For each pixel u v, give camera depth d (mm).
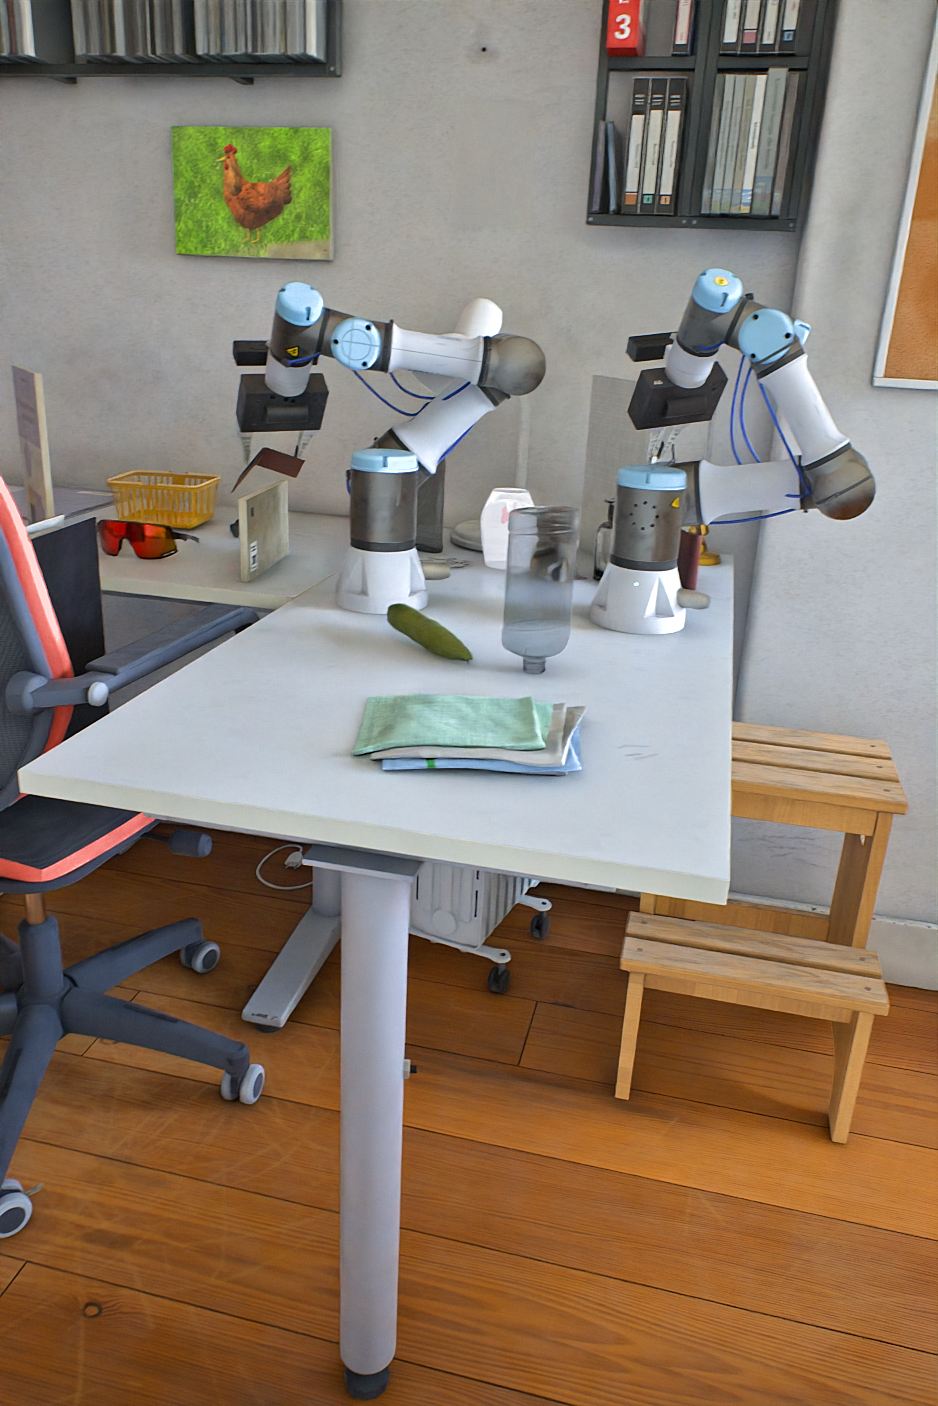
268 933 1979
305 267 1911
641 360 1501
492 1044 1708
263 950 1928
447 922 1829
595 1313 1255
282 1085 1596
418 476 1491
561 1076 1644
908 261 1534
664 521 1339
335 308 1923
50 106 1923
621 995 1848
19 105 1936
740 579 1913
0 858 1191
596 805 885
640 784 929
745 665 1808
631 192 1647
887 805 1481
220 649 1233
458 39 1729
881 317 1576
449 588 1553
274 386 1507
